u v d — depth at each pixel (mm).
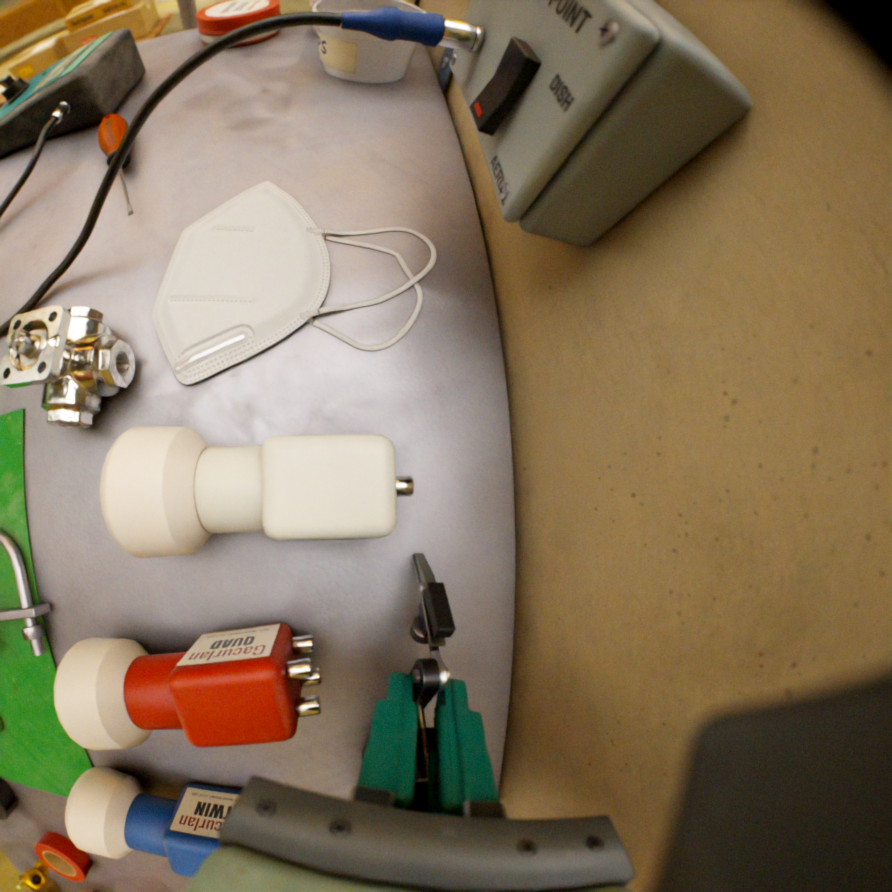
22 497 155
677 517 89
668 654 89
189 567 171
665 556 94
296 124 168
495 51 62
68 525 162
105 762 165
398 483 148
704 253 60
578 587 143
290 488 123
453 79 164
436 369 183
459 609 188
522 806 171
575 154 63
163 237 162
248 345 168
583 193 76
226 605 174
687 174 53
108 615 166
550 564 166
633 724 100
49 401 128
